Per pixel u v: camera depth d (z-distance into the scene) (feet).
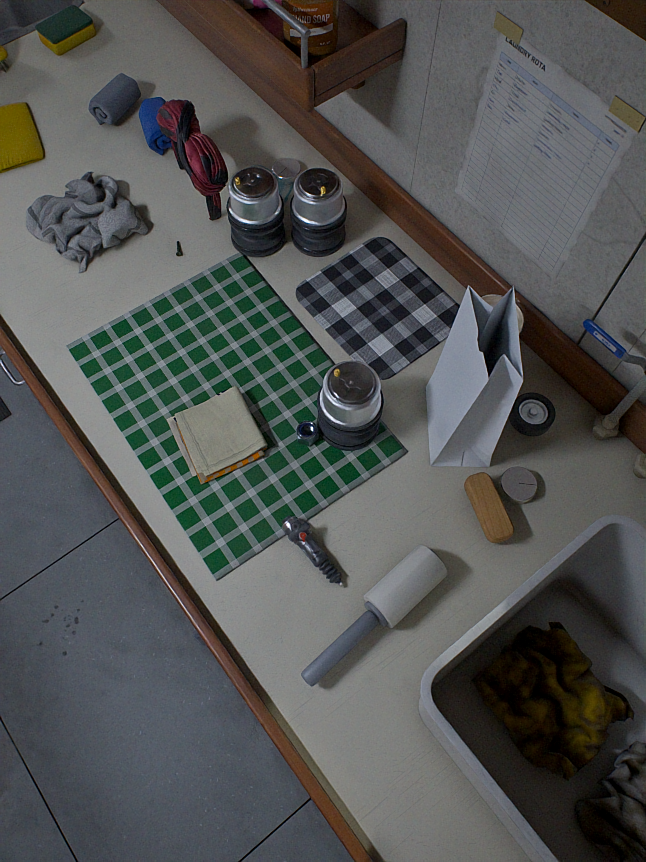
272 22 3.104
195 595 2.956
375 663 2.832
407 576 2.817
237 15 2.946
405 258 3.715
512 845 2.555
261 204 3.422
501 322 2.861
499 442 3.253
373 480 3.175
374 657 2.842
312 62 2.989
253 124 4.165
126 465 3.217
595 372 3.161
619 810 2.455
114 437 3.279
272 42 2.854
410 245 3.761
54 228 3.661
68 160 4.049
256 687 2.795
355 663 2.832
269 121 4.175
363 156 3.733
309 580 2.980
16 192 3.945
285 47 2.835
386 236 3.789
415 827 2.582
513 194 2.990
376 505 3.123
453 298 3.608
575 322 3.146
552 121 2.597
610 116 2.384
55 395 3.379
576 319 3.129
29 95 4.285
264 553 3.032
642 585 2.533
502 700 2.722
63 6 4.987
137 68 4.384
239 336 3.508
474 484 3.045
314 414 3.314
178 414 3.227
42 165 4.033
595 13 2.220
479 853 2.545
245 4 3.101
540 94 2.571
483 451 3.088
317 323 3.548
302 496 3.133
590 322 2.727
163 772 5.316
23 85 4.323
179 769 5.324
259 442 3.166
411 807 2.610
